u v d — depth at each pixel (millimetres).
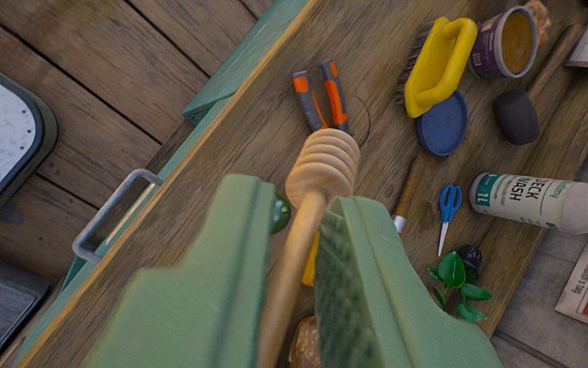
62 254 1056
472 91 587
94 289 344
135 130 1103
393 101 502
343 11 437
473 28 442
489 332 564
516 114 583
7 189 795
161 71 1116
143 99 1102
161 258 371
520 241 614
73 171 1037
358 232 55
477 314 544
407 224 556
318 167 88
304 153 100
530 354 547
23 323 1034
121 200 1006
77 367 346
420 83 474
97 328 350
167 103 1140
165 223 368
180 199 372
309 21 416
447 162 582
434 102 460
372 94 480
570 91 732
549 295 576
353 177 100
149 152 1134
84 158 1046
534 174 674
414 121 529
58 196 1028
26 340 482
